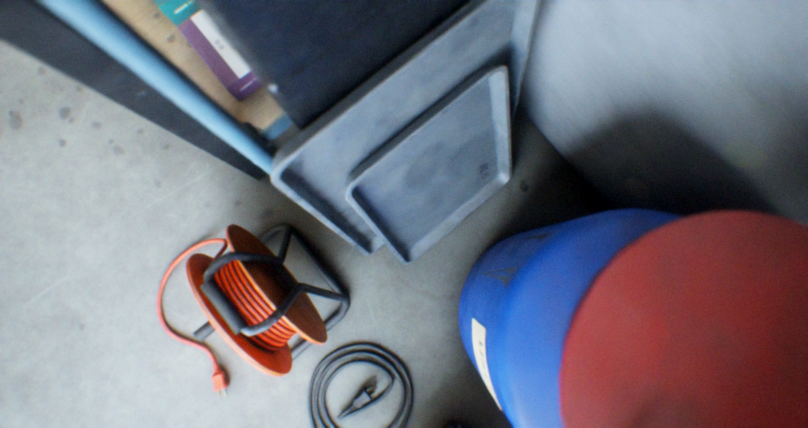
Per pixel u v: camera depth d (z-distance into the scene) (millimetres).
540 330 612
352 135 663
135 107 617
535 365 608
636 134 840
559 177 1157
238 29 368
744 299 441
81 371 1107
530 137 1169
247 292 868
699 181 780
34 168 1167
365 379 1102
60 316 1123
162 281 1123
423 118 749
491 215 1147
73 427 1092
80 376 1106
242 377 1104
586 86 869
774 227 450
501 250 928
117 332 1118
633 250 451
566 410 434
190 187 1159
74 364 1109
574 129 1019
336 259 1136
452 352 1108
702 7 553
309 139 554
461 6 596
